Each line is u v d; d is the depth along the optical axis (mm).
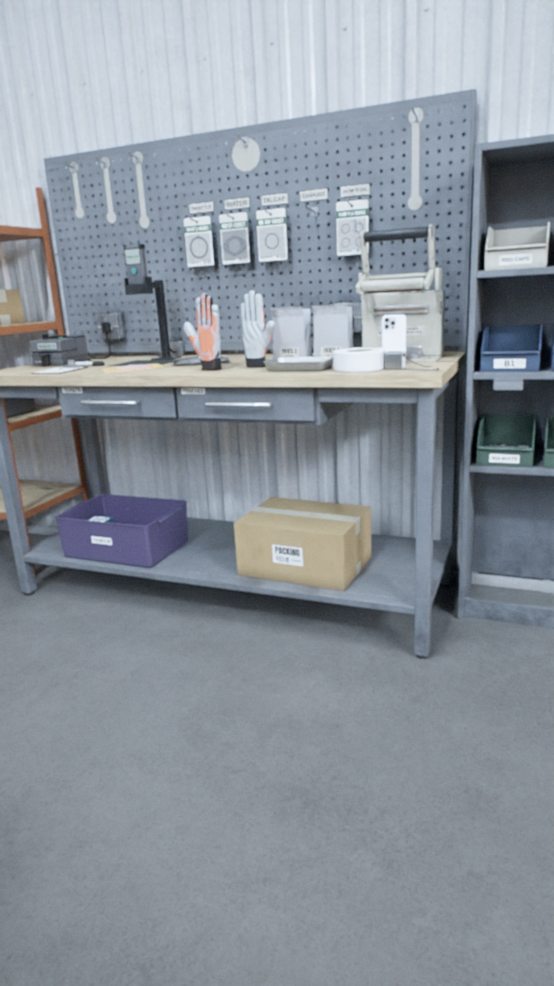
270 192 2292
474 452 2216
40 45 2505
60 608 2475
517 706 1764
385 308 2052
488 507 2365
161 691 1918
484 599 2366
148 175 2444
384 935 1161
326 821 1417
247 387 1949
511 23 1927
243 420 2011
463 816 1411
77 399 2203
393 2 2024
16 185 2736
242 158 2293
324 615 2313
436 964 1107
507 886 1242
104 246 2606
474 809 1428
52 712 1847
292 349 2133
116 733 1743
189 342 2594
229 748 1662
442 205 2098
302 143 2202
